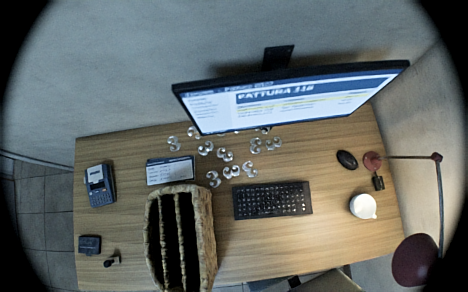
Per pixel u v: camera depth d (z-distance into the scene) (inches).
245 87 16.94
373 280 41.44
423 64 24.33
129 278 30.82
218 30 17.80
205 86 16.07
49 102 23.90
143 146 36.01
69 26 14.26
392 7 16.24
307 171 34.03
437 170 18.79
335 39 20.52
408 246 16.35
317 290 31.37
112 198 32.96
